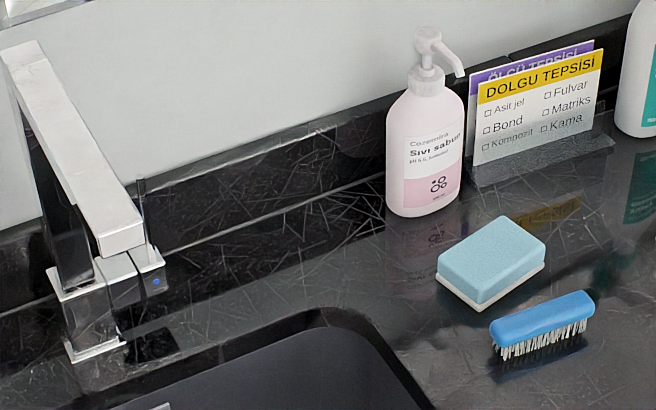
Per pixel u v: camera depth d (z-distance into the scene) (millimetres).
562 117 1229
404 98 1106
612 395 1002
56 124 790
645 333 1053
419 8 1143
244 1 1038
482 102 1165
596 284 1101
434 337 1058
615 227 1158
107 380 1029
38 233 1053
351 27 1116
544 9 1228
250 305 1093
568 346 1045
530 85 1179
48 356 1051
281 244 1152
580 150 1247
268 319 1079
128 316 1086
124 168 1087
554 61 1196
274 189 1165
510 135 1213
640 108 1231
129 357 1049
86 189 739
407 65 1182
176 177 1099
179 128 1090
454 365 1033
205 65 1060
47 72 835
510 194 1198
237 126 1123
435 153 1125
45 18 950
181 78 1056
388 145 1129
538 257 1098
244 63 1081
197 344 1059
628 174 1216
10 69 840
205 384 1082
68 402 1012
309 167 1170
